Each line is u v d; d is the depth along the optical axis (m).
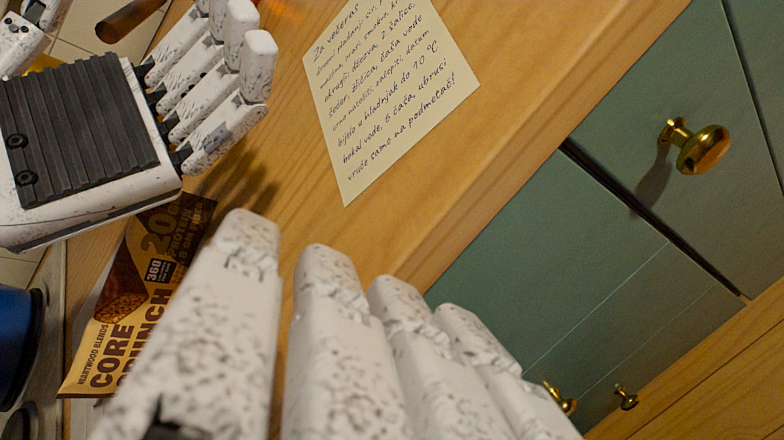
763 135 0.367
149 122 0.225
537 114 0.210
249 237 0.092
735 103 0.313
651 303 0.526
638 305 0.510
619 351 0.602
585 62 0.202
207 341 0.054
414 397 0.076
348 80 0.308
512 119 0.212
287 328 0.287
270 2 0.425
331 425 0.052
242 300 0.066
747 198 0.443
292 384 0.068
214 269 0.070
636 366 0.704
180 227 0.379
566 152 0.300
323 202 0.294
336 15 0.340
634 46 0.209
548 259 0.341
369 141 0.277
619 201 0.331
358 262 0.258
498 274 0.322
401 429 0.058
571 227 0.324
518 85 0.214
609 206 0.329
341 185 0.285
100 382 0.377
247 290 0.069
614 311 0.486
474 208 0.235
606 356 0.589
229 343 0.055
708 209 0.417
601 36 0.196
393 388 0.065
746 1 0.247
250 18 0.198
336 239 0.276
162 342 0.050
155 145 0.220
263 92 0.209
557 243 0.330
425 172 0.240
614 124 0.266
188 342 0.052
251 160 0.374
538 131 0.218
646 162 0.311
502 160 0.220
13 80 0.222
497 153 0.216
